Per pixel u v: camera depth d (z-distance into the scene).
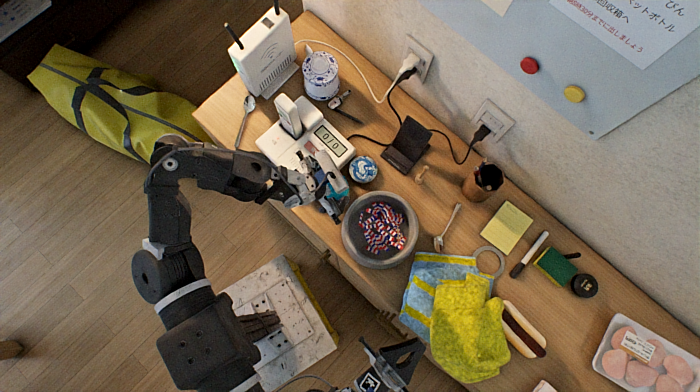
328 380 1.866
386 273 1.070
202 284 0.786
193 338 0.723
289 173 0.796
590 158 0.835
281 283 1.486
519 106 0.873
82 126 1.903
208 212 2.035
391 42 1.049
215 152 0.742
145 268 0.773
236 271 1.972
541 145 0.918
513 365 1.021
